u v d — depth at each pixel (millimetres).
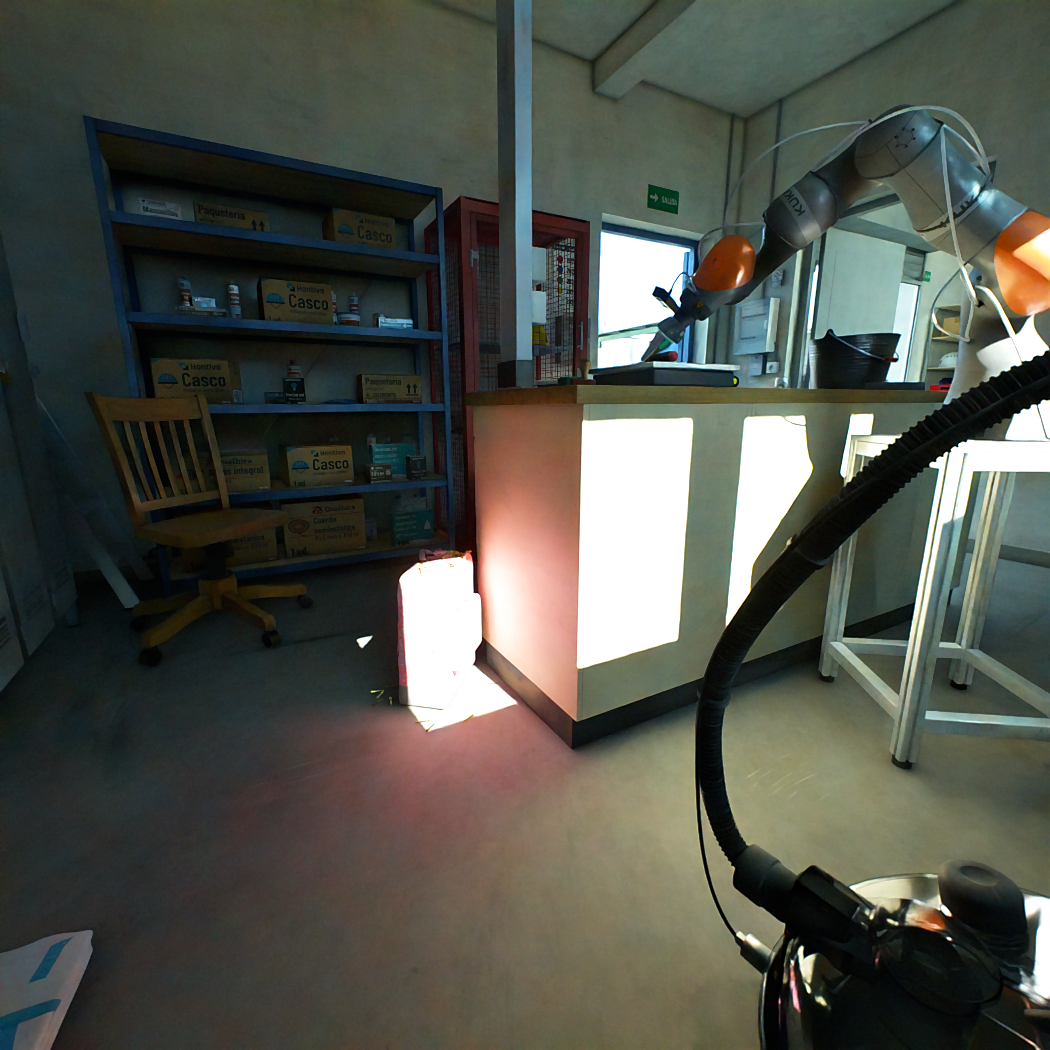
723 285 1317
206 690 1597
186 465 2302
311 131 2626
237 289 2515
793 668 1704
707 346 4211
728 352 4313
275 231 2635
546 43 3099
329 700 1537
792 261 3750
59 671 1720
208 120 2423
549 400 1179
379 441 3093
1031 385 329
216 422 2674
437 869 972
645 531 1259
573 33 3017
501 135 1224
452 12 2830
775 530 1508
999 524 1447
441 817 1095
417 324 3013
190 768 1250
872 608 1874
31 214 2203
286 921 875
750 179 3965
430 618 1412
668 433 1233
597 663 1268
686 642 1414
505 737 1359
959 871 511
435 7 2786
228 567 2466
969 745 1313
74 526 2091
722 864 978
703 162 3834
